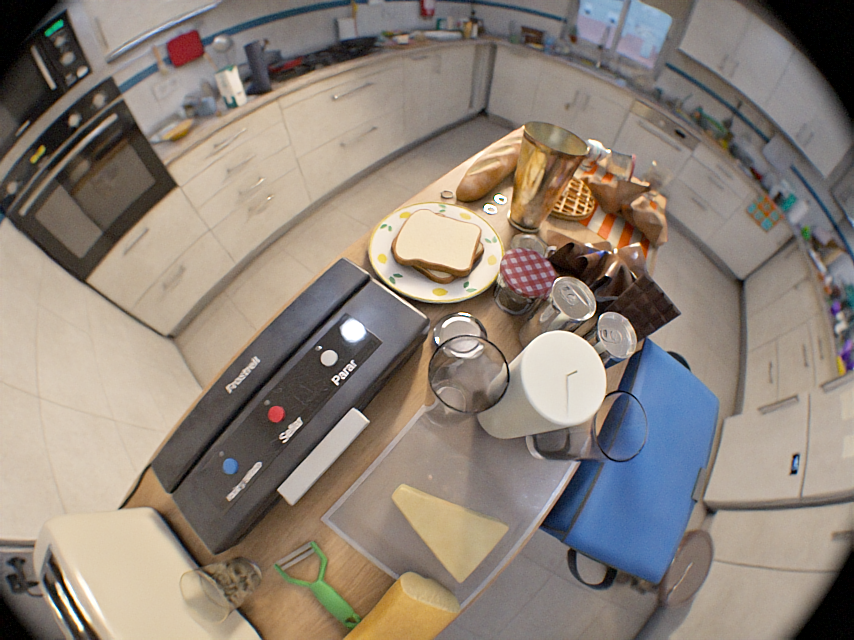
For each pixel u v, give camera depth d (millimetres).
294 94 981
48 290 414
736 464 795
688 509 252
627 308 315
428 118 1828
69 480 222
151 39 453
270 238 1587
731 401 1151
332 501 281
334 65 1000
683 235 1769
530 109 1929
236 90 755
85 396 409
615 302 332
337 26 1142
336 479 292
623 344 244
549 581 872
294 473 242
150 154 646
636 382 343
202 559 232
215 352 1328
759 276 1227
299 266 1545
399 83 1375
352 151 1552
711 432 296
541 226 448
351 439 257
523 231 438
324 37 1163
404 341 294
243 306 1442
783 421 585
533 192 356
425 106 1703
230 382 270
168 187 806
